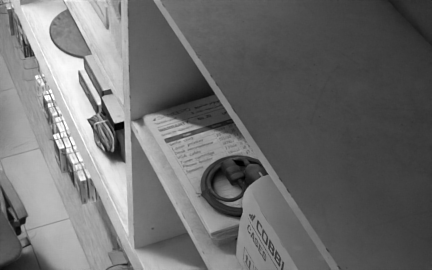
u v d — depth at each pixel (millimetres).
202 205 1447
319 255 1197
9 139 5311
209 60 1190
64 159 3515
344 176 1044
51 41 2410
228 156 1510
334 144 1083
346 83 1169
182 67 1605
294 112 1122
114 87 1703
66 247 4731
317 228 983
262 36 1234
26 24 2500
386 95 1155
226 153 1537
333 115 1121
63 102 2244
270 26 1252
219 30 1240
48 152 4984
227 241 1428
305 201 1012
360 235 978
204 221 1423
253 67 1184
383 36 1249
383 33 1255
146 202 1814
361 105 1138
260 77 1169
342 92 1155
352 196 1021
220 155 1533
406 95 1157
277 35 1238
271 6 1288
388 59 1211
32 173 5116
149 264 1871
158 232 1897
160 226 1886
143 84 1591
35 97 4924
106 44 1800
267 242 1258
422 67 1202
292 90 1153
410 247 968
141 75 1575
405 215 1003
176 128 1577
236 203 1453
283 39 1232
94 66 2212
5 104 5538
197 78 1640
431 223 995
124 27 1511
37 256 4674
